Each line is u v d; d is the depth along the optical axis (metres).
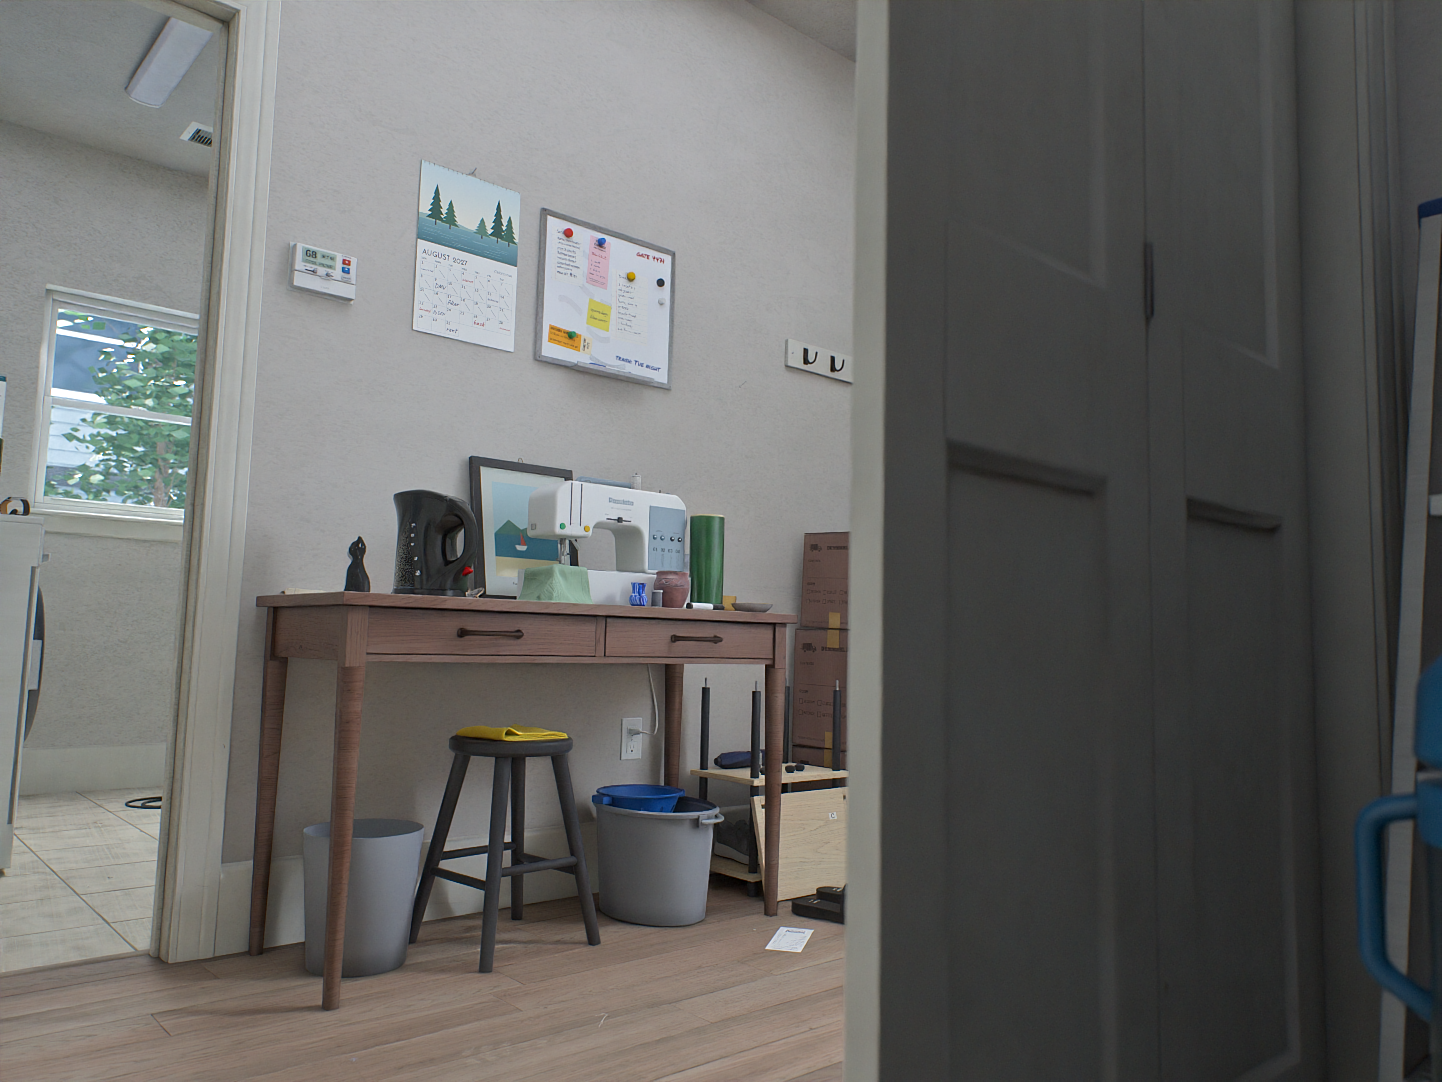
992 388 0.813
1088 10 0.963
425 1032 1.799
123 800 4.163
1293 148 1.250
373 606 2.036
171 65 3.783
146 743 4.555
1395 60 1.305
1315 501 1.217
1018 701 0.826
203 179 4.848
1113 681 0.906
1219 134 1.135
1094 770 0.893
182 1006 1.900
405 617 2.030
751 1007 1.960
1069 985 0.848
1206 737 1.032
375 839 2.093
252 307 2.318
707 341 3.215
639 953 2.281
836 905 2.638
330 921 1.907
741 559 3.254
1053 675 0.861
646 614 2.377
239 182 2.322
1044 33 0.910
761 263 3.389
